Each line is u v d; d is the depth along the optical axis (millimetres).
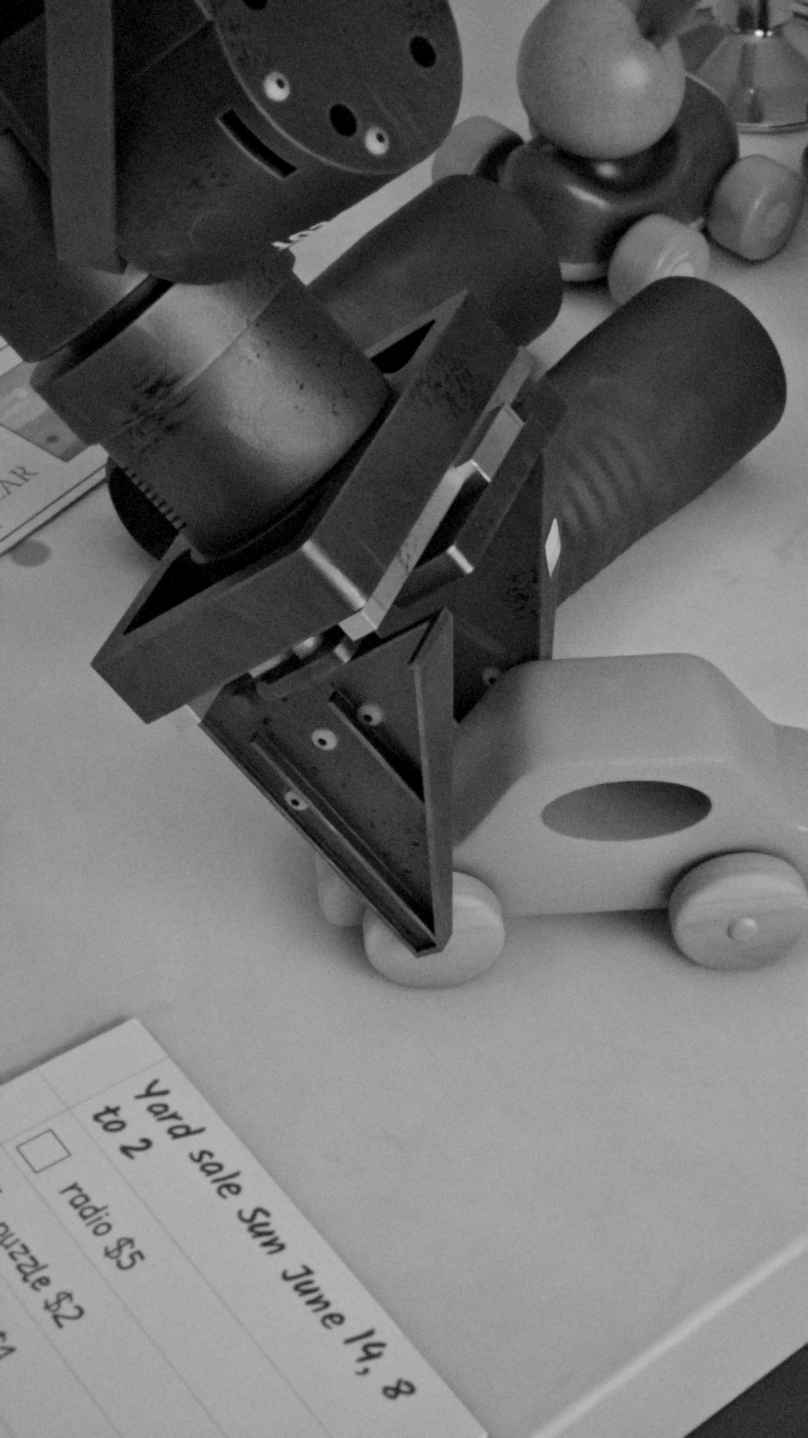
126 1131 696
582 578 812
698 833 718
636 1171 692
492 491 662
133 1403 644
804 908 722
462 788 723
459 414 671
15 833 769
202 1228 677
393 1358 652
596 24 889
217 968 737
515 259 871
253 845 766
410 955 721
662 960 739
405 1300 667
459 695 744
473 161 941
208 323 635
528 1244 678
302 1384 647
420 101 589
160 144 581
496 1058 716
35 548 849
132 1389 646
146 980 734
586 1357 656
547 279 880
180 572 688
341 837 691
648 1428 676
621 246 910
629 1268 673
